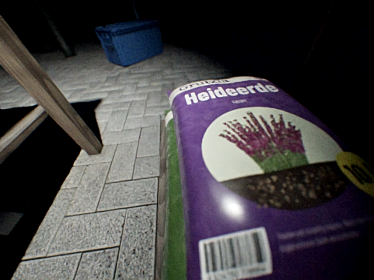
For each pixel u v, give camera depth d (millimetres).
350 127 462
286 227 152
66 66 1697
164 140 525
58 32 1830
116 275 372
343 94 879
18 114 478
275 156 198
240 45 1799
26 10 3770
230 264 147
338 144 213
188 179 204
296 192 169
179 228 235
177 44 2068
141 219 462
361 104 545
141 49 1573
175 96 361
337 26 385
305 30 2113
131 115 882
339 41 414
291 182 176
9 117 469
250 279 146
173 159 331
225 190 176
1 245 397
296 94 541
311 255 150
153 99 1003
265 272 146
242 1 5356
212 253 152
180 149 256
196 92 334
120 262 390
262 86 333
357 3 354
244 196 169
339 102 833
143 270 375
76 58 1929
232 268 147
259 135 224
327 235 150
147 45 1607
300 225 154
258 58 1435
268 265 145
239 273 146
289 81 1055
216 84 351
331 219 153
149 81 1232
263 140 217
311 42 1684
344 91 910
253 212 159
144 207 487
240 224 155
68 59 1927
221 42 1974
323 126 239
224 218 161
